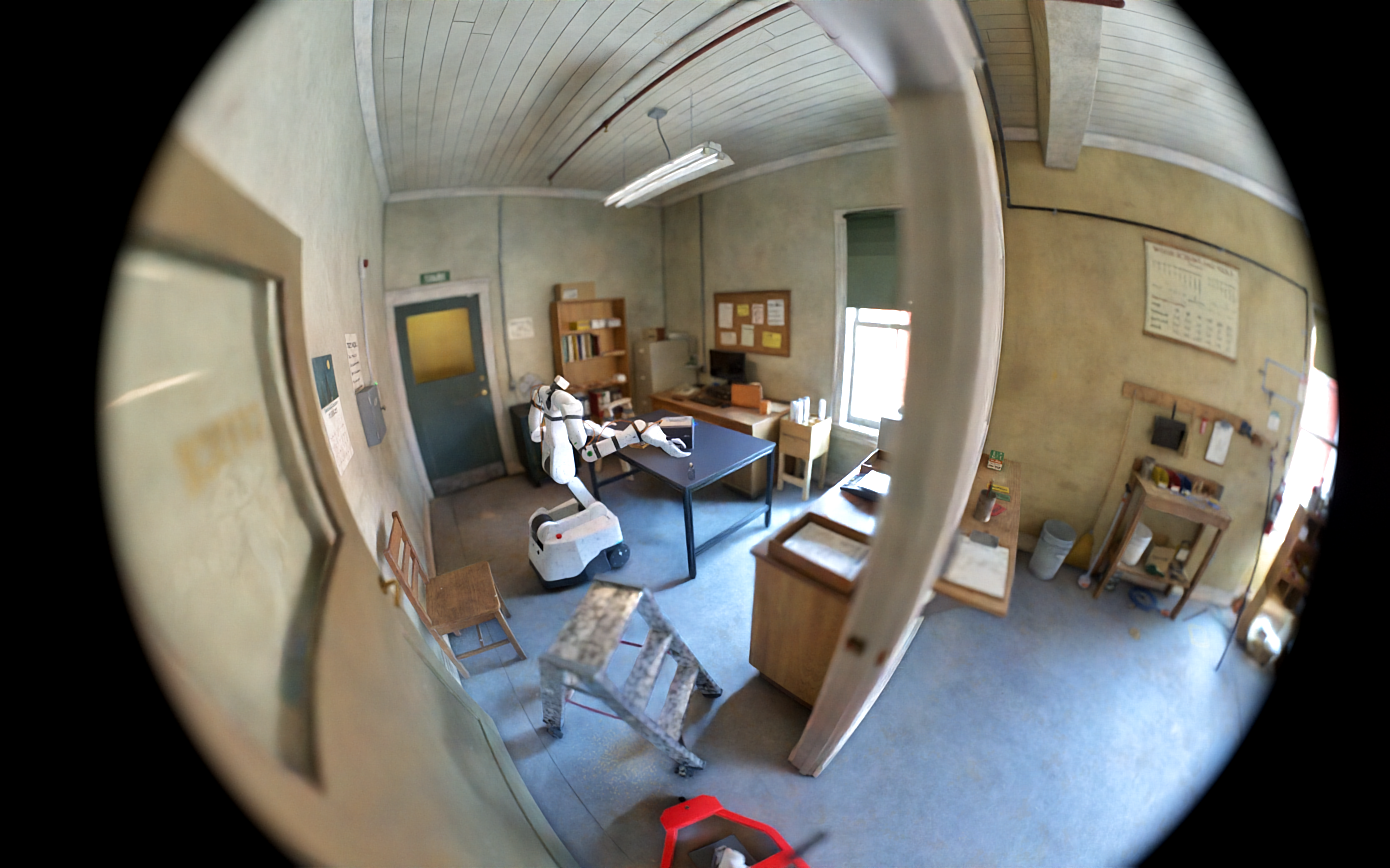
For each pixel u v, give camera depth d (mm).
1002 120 1269
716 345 4031
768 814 730
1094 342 1402
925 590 510
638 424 1876
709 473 2077
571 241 3476
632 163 2758
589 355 3734
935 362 432
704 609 1899
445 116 1244
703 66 1341
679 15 891
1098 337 1371
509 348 3295
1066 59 361
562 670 788
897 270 2351
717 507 3017
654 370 3906
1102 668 784
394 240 2139
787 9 831
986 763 681
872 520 1321
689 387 3936
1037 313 1685
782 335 3342
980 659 1244
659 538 2591
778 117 1954
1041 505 1865
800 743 883
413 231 2252
